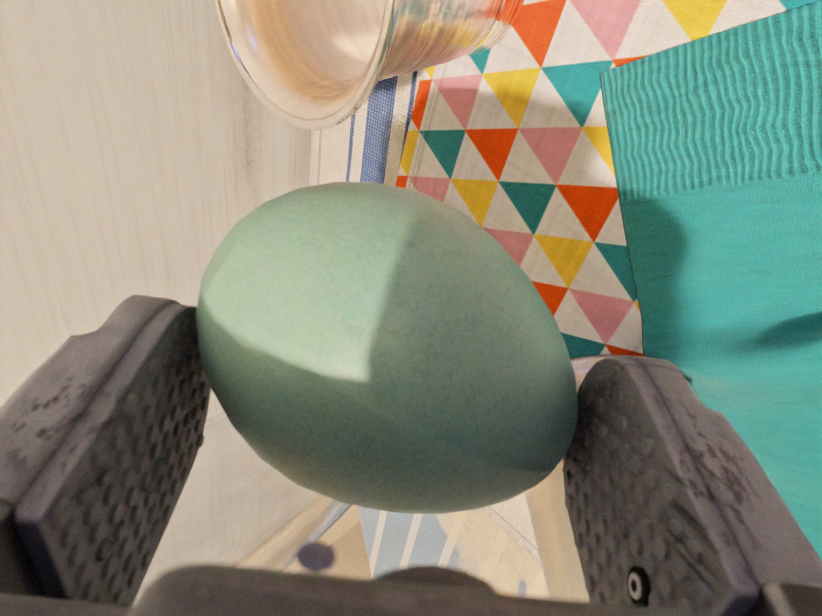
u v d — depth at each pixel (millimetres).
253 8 187
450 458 83
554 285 231
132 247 283
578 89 194
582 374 214
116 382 75
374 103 272
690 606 68
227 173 301
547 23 194
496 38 205
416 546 406
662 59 170
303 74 188
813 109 148
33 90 216
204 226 308
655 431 81
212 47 259
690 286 188
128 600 84
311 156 324
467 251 86
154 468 88
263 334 79
